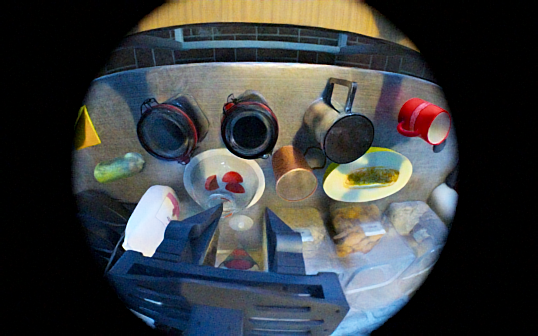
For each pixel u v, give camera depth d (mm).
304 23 299
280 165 346
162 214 366
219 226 544
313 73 316
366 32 308
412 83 331
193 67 295
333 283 99
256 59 1041
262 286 101
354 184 391
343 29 306
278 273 104
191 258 127
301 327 92
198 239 158
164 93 315
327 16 292
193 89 317
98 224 355
